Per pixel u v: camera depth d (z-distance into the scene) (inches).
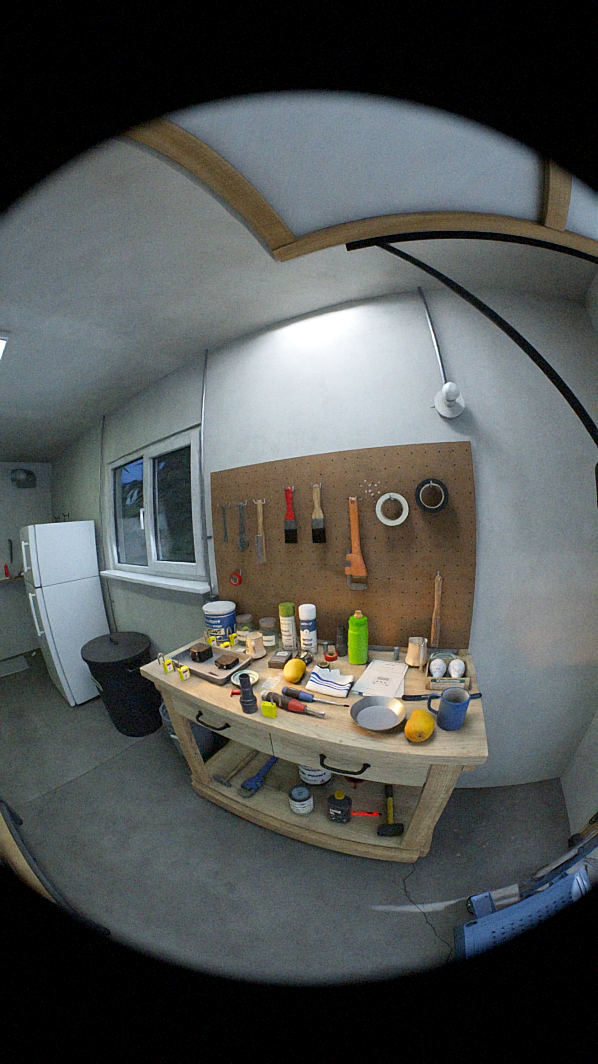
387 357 37.25
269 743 27.67
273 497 46.39
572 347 23.45
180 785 41.18
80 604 67.84
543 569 31.02
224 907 12.17
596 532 26.54
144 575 65.69
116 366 46.91
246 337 47.18
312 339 41.78
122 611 74.24
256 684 33.81
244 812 32.19
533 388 28.55
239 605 51.59
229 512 50.47
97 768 38.06
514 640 33.29
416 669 34.68
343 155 4.66
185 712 33.87
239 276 29.71
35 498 94.96
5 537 78.71
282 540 46.43
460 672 29.37
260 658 41.29
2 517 76.83
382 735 22.76
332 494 42.22
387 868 21.27
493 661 34.77
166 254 21.01
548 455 29.19
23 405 43.89
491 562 34.45
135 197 8.38
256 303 37.41
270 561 47.76
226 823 32.79
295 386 44.00
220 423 51.10
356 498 40.70
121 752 46.73
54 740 40.48
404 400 37.21
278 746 27.16
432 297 32.27
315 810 32.75
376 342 37.54
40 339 25.70
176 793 38.47
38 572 55.14
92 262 16.12
